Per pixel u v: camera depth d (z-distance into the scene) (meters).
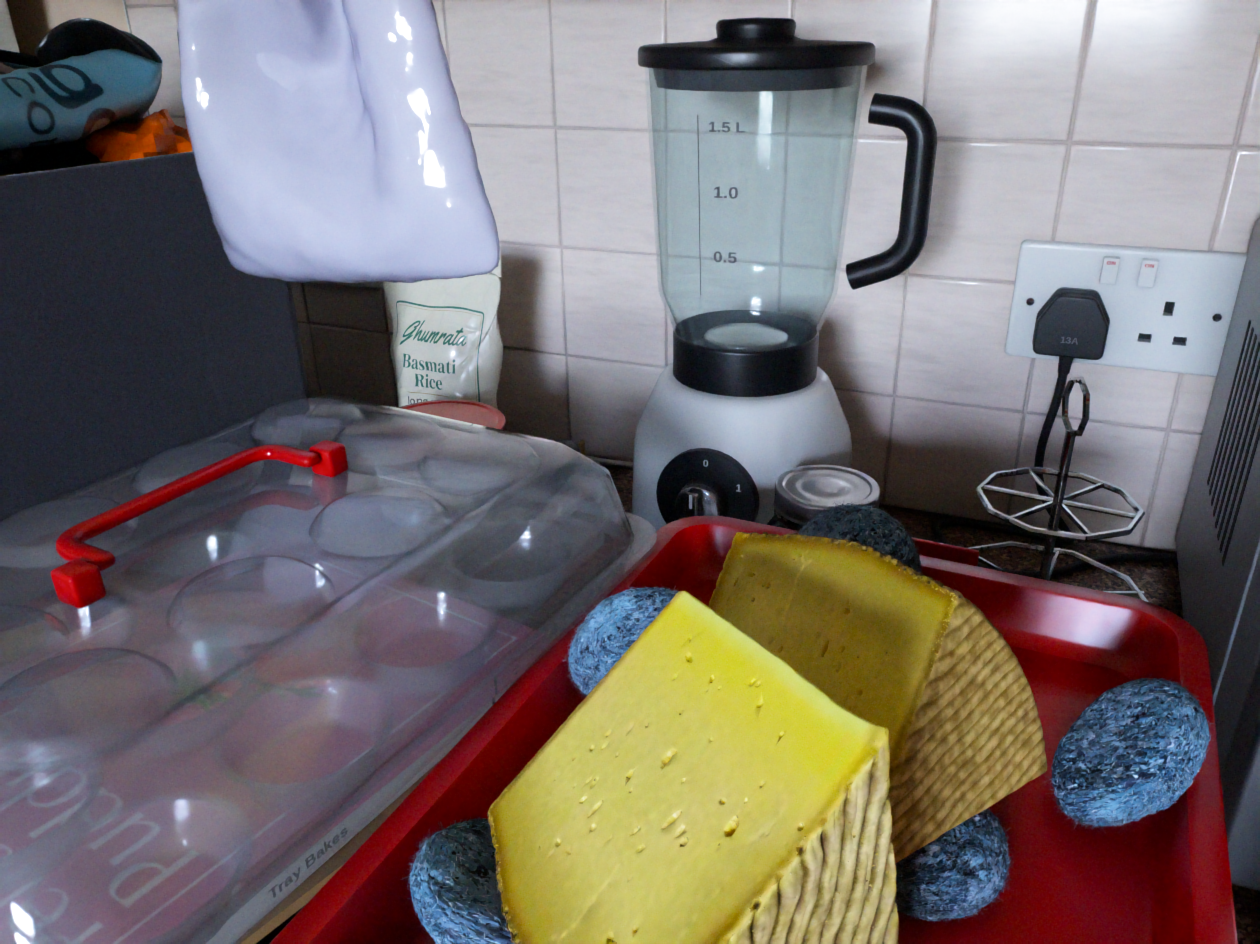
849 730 0.242
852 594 0.349
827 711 0.251
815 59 0.548
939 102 0.691
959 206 0.713
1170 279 0.669
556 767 0.316
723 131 0.569
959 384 0.765
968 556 0.512
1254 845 0.433
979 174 0.699
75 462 0.586
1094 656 0.460
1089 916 0.330
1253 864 0.437
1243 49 0.611
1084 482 0.757
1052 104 0.664
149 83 0.644
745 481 0.642
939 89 0.688
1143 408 0.718
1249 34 0.606
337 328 0.995
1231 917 0.297
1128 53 0.635
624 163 0.802
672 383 0.682
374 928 0.317
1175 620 0.441
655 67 0.579
